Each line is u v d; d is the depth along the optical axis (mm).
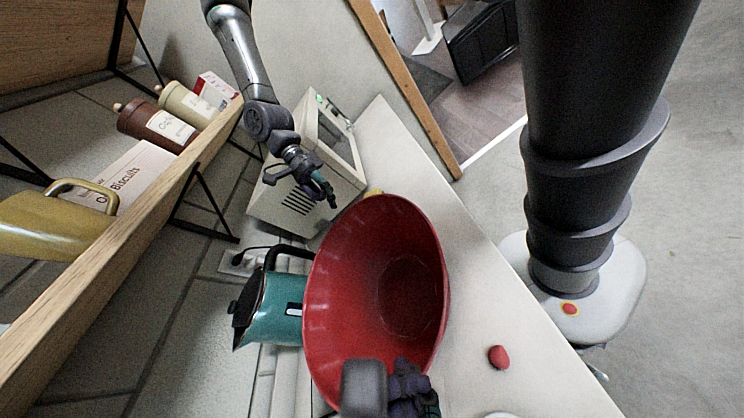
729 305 576
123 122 391
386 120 717
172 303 397
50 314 171
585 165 195
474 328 274
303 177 312
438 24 2643
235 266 524
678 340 608
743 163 654
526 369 224
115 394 296
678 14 109
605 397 182
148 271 396
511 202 1105
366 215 373
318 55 759
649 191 771
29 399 219
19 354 152
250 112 288
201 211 542
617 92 142
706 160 708
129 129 402
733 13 810
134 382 314
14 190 326
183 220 491
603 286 596
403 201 278
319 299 360
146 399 314
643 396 610
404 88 899
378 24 722
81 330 268
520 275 745
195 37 655
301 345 400
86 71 502
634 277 564
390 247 412
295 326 366
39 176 351
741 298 568
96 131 457
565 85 149
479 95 1609
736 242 607
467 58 1601
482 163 1333
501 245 834
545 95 166
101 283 233
